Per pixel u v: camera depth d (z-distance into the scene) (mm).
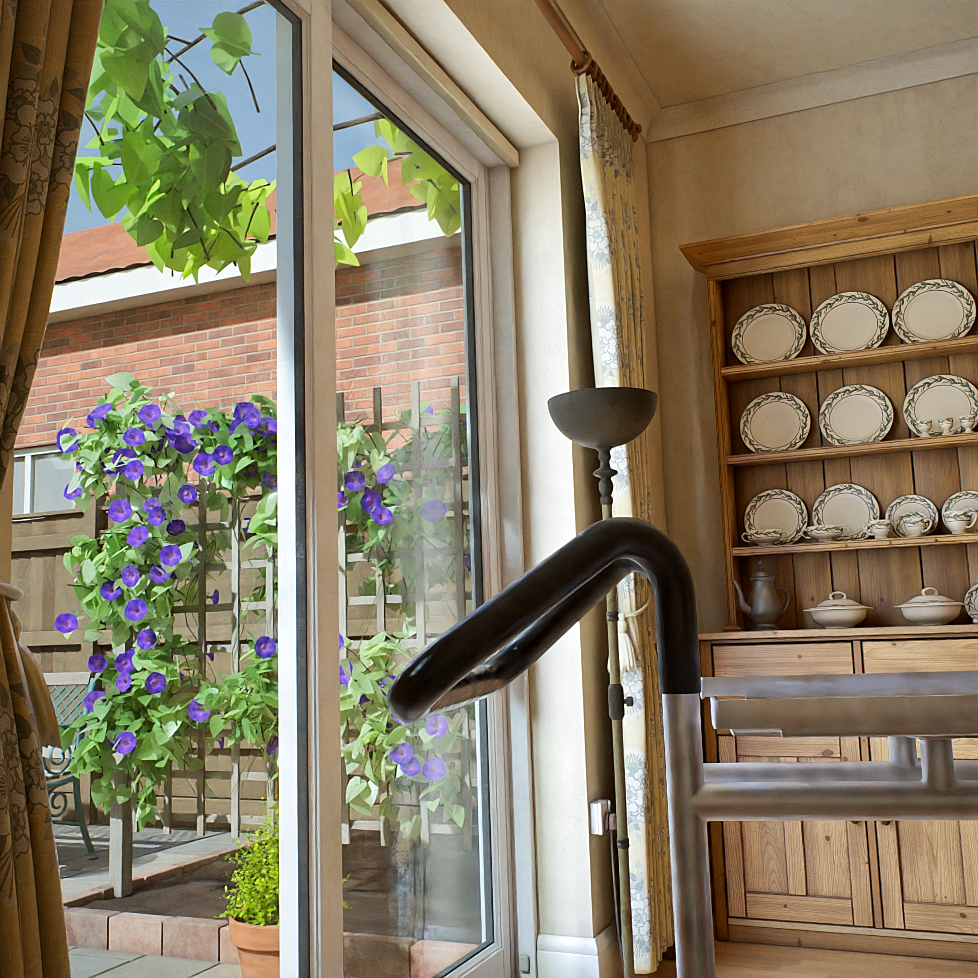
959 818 705
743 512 3947
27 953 1028
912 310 3775
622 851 2571
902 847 3225
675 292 4190
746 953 3253
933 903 3173
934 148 3863
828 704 629
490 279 3240
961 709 616
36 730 1060
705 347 4117
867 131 3965
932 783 710
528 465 3165
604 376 3136
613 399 2599
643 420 2660
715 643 3505
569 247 3259
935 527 3642
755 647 3454
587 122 3159
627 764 3023
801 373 3921
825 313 3894
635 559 746
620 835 2577
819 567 3817
